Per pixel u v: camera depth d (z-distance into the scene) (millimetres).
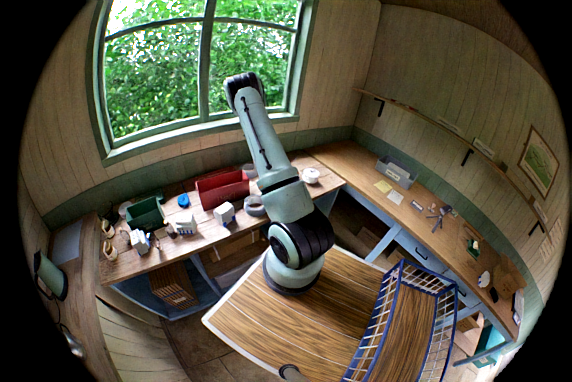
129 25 496
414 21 749
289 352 299
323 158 1360
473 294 520
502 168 586
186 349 699
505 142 558
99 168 494
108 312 287
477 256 668
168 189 836
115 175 588
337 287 468
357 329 358
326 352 304
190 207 775
